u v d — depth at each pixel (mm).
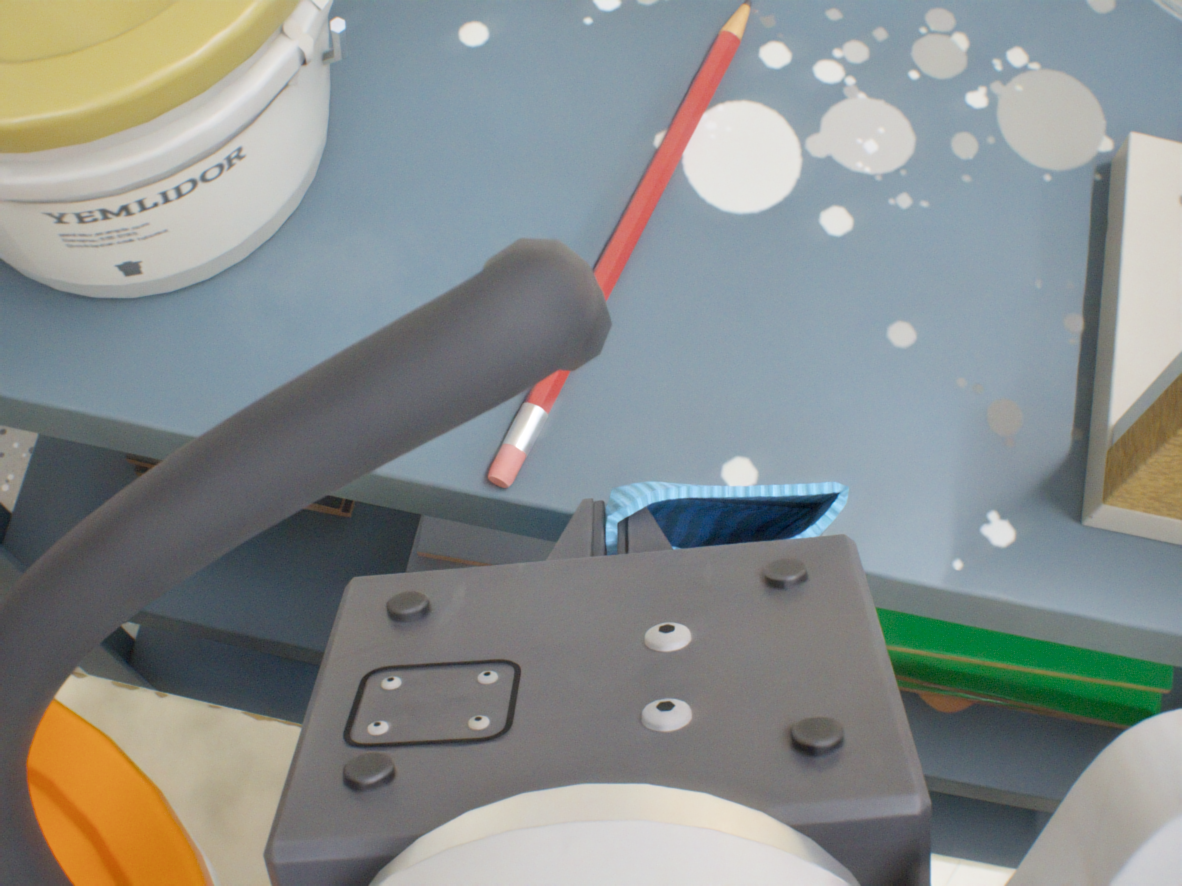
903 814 168
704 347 448
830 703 186
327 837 172
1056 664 665
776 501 299
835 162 471
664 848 149
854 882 169
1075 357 451
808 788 172
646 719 186
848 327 452
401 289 451
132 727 514
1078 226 466
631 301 452
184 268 433
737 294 454
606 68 479
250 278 451
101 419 437
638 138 471
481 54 479
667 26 485
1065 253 463
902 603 445
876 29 488
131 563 102
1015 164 473
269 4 345
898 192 468
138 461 691
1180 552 432
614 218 461
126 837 352
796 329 451
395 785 180
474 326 90
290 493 97
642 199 455
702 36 484
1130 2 496
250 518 98
